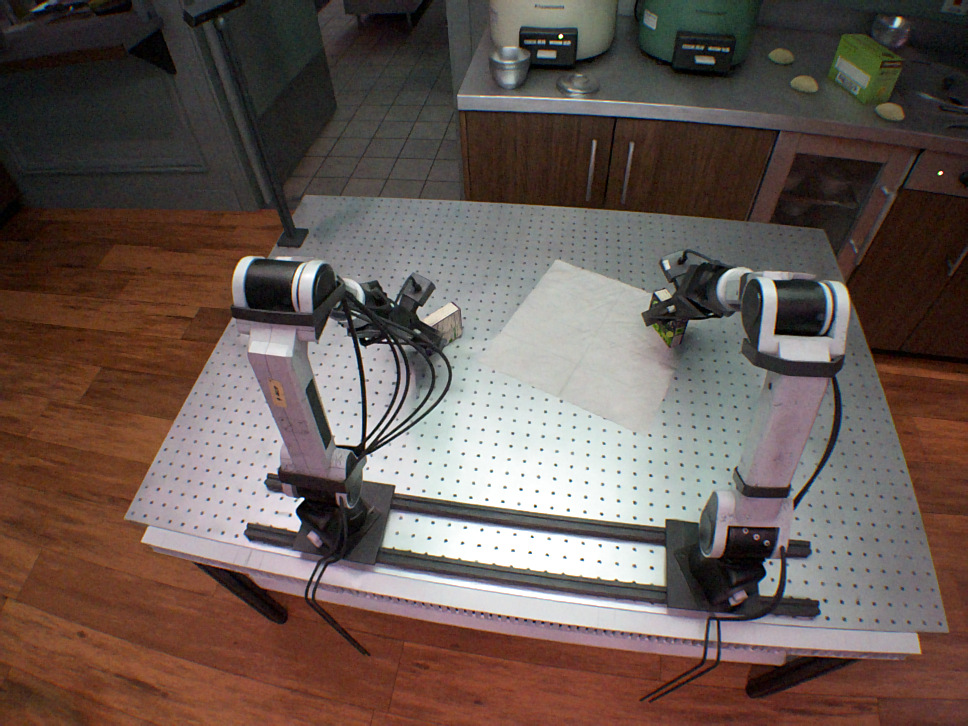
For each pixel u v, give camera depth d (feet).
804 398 1.715
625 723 4.033
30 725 4.108
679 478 2.827
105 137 8.029
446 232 4.231
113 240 8.559
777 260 3.825
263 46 7.865
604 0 4.336
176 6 6.227
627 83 4.461
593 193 4.990
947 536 4.677
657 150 4.539
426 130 9.970
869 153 4.153
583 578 2.476
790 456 1.840
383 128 10.135
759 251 3.895
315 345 3.581
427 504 2.775
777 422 1.776
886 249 4.758
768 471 1.884
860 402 3.026
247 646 4.578
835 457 2.821
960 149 3.847
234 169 8.103
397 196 8.672
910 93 4.272
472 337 3.543
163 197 8.771
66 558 5.143
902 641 2.203
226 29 3.038
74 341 7.130
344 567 2.655
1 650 4.531
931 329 5.342
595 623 2.414
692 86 4.390
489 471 2.932
